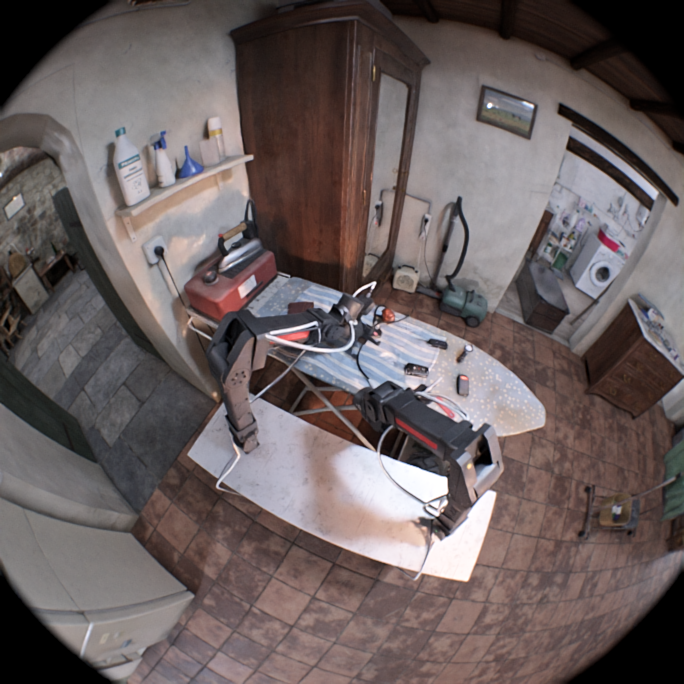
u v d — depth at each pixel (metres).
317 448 0.708
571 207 2.371
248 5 0.317
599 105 0.462
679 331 0.877
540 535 0.992
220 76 0.576
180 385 1.660
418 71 0.937
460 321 2.147
